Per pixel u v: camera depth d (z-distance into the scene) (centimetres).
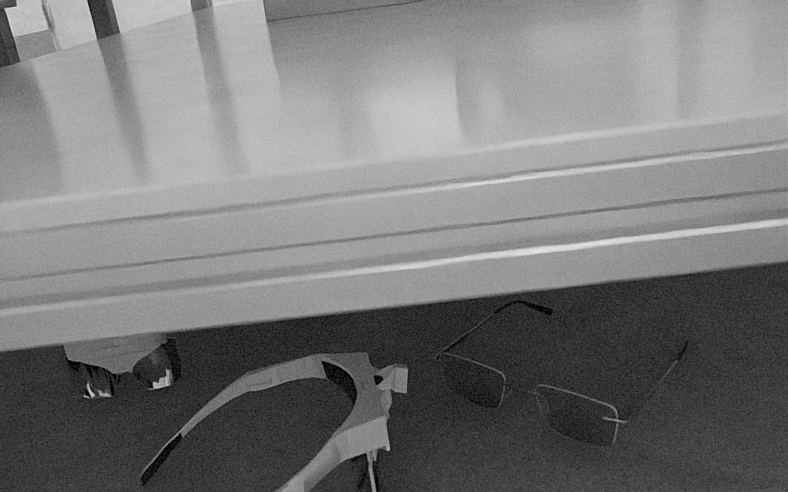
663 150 25.1
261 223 25.9
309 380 56.7
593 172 25.3
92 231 25.9
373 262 27.1
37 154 33.0
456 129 27.7
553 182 25.4
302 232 26.0
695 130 24.8
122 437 52.5
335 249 27.4
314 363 47.5
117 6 281.2
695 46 38.6
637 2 63.8
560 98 30.6
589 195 25.6
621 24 51.0
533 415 49.1
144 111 40.8
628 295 63.3
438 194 25.6
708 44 38.7
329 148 27.3
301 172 25.2
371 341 61.2
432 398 52.4
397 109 32.7
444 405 51.4
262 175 25.3
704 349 54.0
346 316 66.1
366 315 65.8
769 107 25.1
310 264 27.6
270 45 68.1
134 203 25.5
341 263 27.4
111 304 27.0
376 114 32.2
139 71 60.7
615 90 30.8
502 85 35.0
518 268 26.6
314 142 28.6
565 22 56.3
